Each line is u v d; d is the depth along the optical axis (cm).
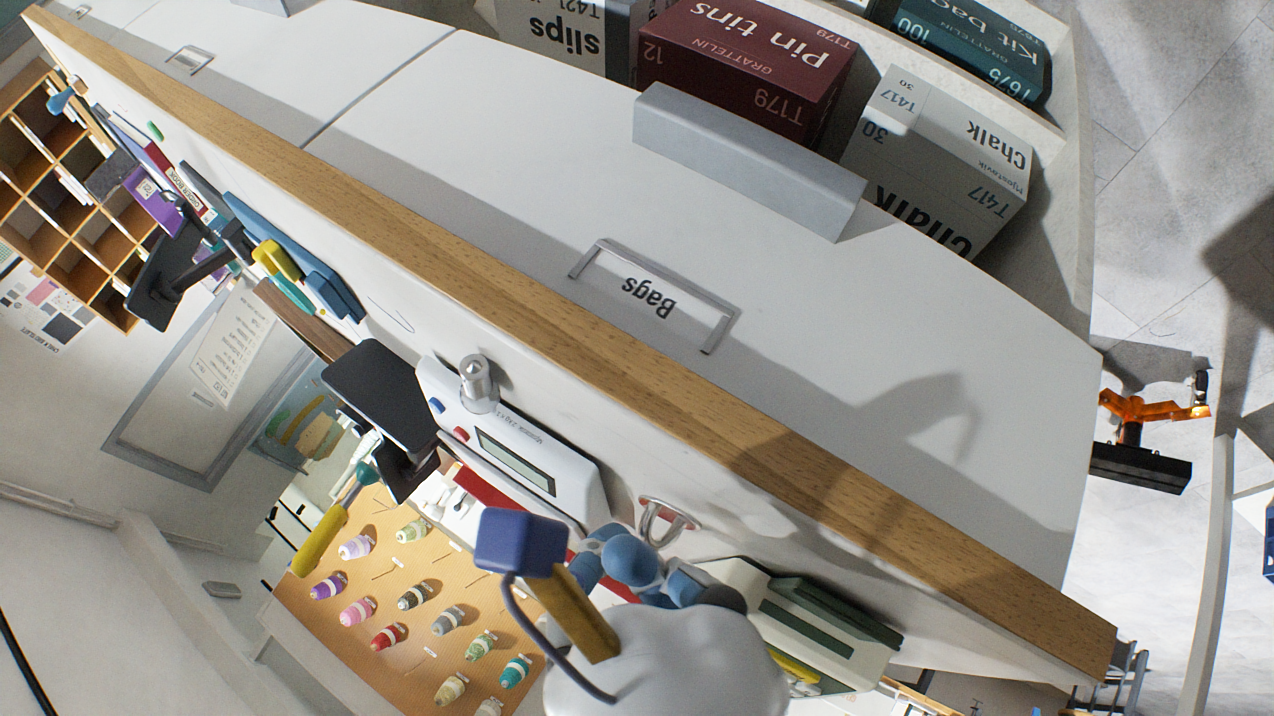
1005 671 21.8
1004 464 22.2
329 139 28.0
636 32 50.8
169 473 249.8
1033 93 48.8
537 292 22.7
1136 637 182.4
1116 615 179.0
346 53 32.0
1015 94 50.4
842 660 27.7
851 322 24.7
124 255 153.9
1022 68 49.1
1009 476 21.9
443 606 227.9
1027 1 51.3
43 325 143.7
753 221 26.8
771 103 43.0
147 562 212.5
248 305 80.4
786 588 26.3
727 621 16.3
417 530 231.8
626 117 29.6
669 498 28.3
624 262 25.1
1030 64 50.0
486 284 22.7
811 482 20.0
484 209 26.1
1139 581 150.1
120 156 66.3
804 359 23.7
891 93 43.0
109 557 193.9
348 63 31.4
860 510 19.6
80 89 44.9
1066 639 17.5
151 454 236.8
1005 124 43.1
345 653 213.1
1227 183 54.4
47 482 167.8
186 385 249.2
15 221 116.8
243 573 326.5
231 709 179.5
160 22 36.4
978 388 23.7
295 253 31.4
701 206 27.0
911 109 42.3
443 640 221.3
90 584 162.9
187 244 37.3
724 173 26.9
